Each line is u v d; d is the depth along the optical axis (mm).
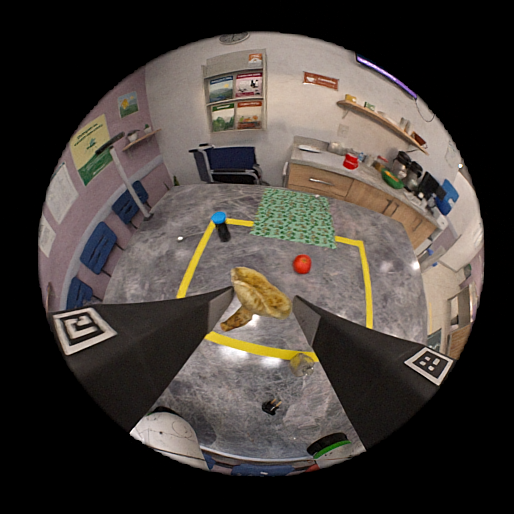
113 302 364
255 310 98
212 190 731
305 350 326
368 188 671
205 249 512
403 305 355
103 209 622
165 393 213
